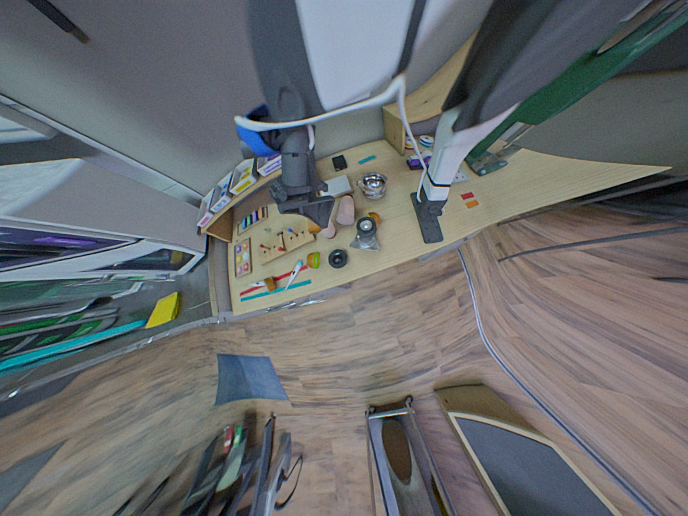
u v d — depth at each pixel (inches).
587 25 3.98
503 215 14.70
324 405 39.23
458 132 5.30
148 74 11.03
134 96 11.68
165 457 49.02
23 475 61.56
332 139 21.38
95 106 12.21
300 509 35.01
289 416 40.31
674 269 31.40
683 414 27.83
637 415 27.97
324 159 24.61
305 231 20.63
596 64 11.99
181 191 17.33
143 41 10.39
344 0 3.22
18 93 12.30
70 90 11.88
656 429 27.69
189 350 61.19
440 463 29.82
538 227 36.24
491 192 15.84
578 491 23.79
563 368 29.35
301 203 8.78
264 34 3.35
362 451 33.19
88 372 73.09
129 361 69.25
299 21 3.23
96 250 12.67
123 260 14.36
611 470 27.34
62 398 70.80
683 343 29.20
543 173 15.02
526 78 4.24
